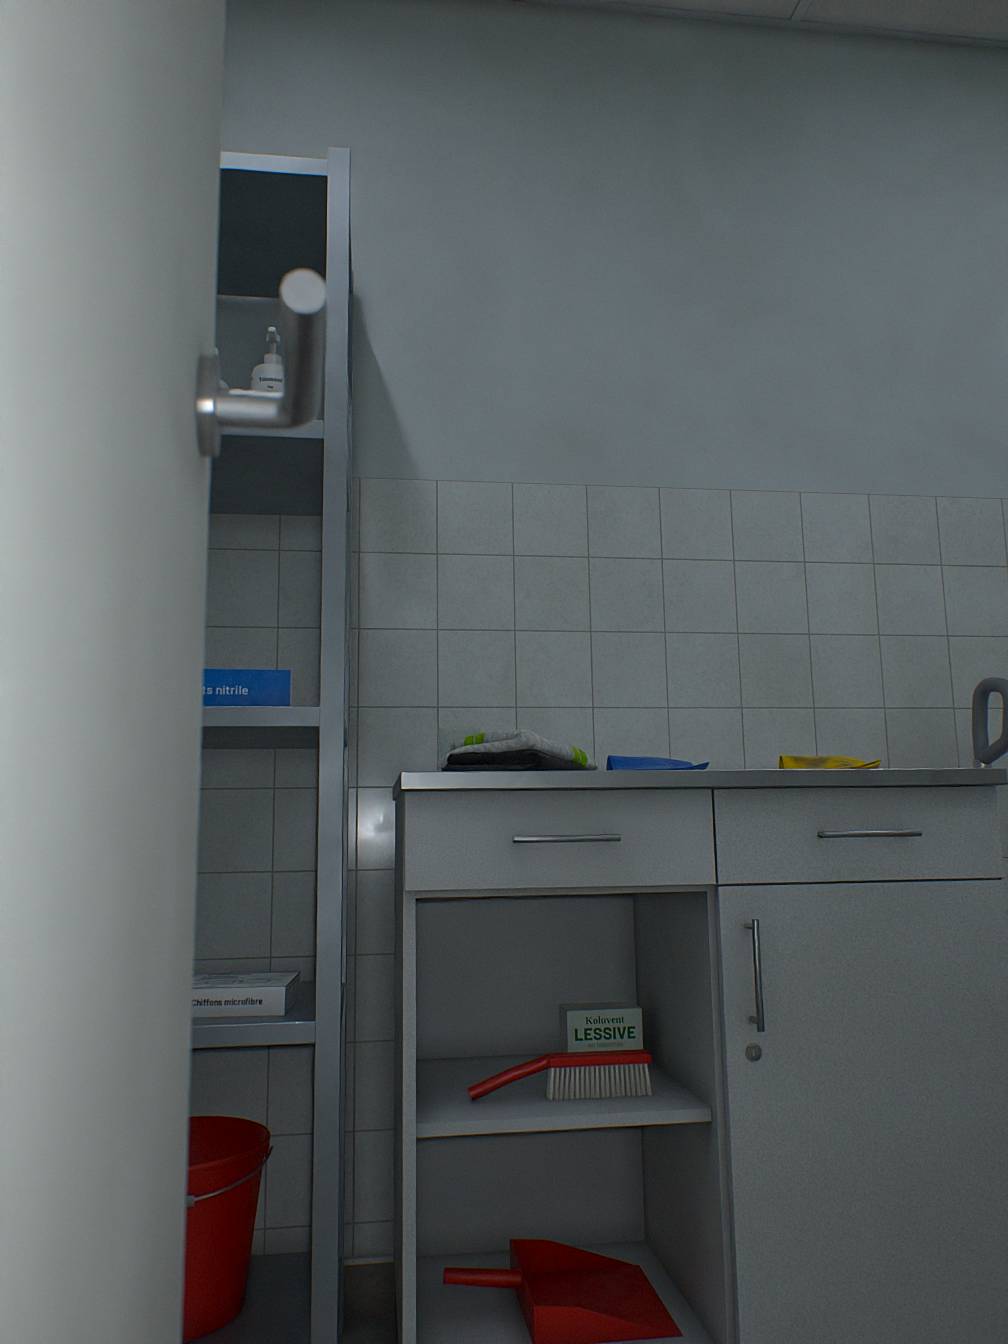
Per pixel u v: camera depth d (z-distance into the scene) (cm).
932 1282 138.7
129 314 30.5
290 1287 155.1
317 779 183.7
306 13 208.2
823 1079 141.2
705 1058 145.4
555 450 200.2
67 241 22.4
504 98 211.3
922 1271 138.8
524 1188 175.1
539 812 141.8
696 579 199.8
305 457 159.1
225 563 187.8
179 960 46.9
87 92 24.2
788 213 216.0
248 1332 141.3
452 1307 152.5
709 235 212.6
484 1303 153.6
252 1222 148.7
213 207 57.1
